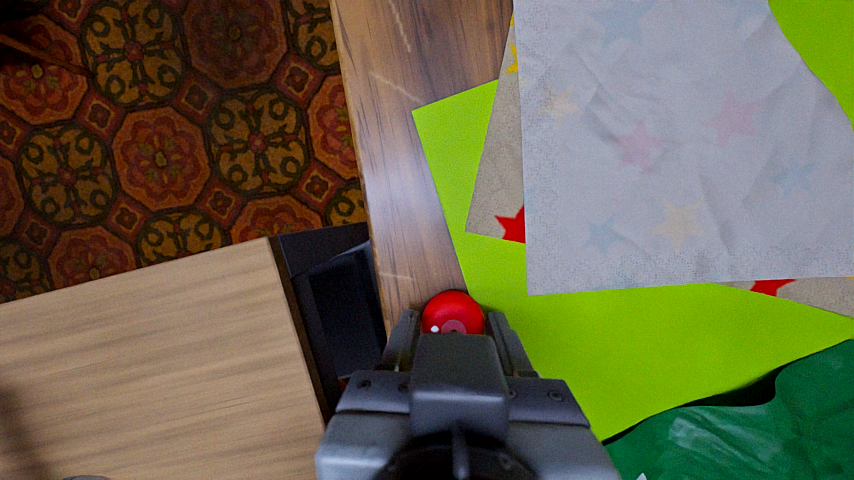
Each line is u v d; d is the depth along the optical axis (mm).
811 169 169
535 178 177
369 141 183
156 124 926
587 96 171
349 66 178
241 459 225
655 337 189
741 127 168
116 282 211
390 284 193
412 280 192
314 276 709
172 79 908
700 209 176
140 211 961
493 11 171
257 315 210
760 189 174
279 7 873
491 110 175
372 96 179
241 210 950
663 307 186
